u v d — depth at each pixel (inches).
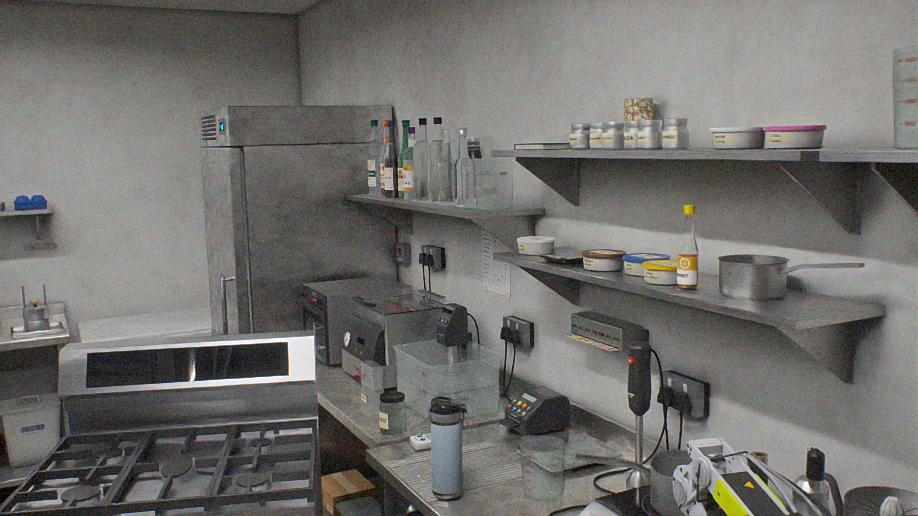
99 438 99.03
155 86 187.72
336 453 154.06
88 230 184.72
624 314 96.11
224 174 143.66
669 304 89.03
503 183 107.54
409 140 128.97
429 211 115.47
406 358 120.96
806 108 71.30
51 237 181.50
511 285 118.85
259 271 143.72
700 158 68.82
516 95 113.43
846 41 67.31
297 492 82.01
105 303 188.01
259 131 141.06
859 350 68.57
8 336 161.38
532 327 114.15
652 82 88.57
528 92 110.65
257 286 143.86
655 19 87.35
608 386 100.03
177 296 195.01
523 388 116.16
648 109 85.99
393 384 120.47
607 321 95.75
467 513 80.37
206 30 191.37
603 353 100.39
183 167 192.41
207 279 197.72
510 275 118.88
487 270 124.74
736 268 69.61
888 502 57.50
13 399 172.51
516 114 113.84
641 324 93.51
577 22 99.64
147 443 96.12
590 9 97.16
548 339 111.21
